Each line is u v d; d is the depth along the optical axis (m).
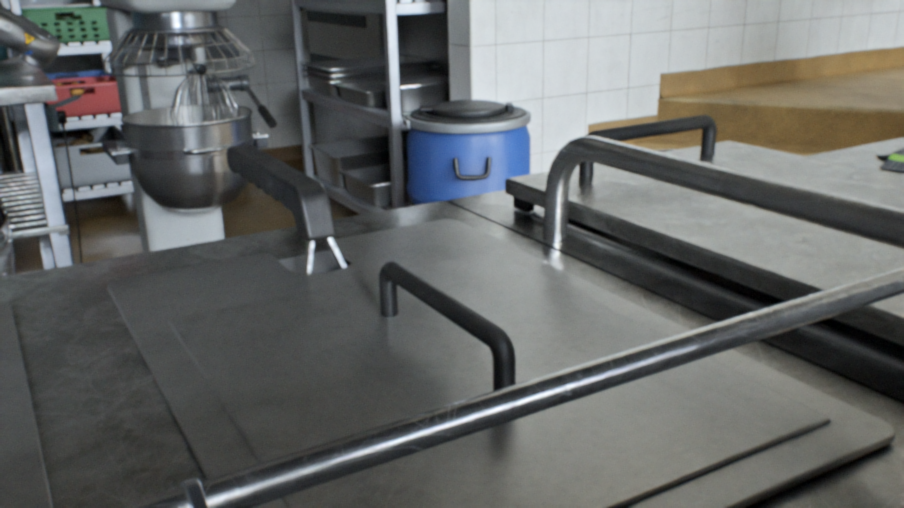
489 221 0.843
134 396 0.511
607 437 0.437
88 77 4.227
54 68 6.238
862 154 1.087
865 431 0.442
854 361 0.534
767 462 0.417
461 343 0.549
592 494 0.390
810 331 0.576
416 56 3.851
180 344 0.564
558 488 0.395
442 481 0.403
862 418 0.455
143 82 2.472
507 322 0.580
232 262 0.720
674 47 3.253
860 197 0.770
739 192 0.566
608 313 0.591
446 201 0.926
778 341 0.564
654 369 0.314
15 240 3.828
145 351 0.555
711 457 0.418
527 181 0.857
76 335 0.599
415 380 0.502
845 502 0.397
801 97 3.182
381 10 2.901
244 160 0.811
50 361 0.560
